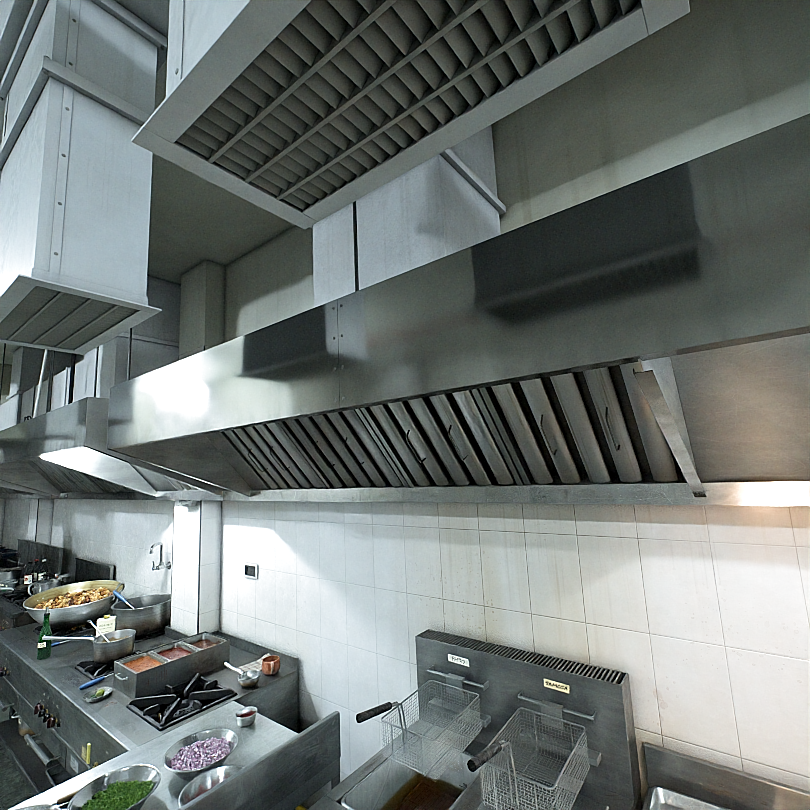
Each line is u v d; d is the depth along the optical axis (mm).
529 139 1847
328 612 2319
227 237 2918
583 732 1331
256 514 2789
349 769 2136
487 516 1809
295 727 2341
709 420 1095
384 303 1006
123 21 1143
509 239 824
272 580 2630
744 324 594
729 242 613
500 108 528
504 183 1901
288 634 2498
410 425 1581
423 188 1514
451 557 1895
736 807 1221
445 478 1696
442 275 912
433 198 1483
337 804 1341
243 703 2134
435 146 586
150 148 565
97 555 4345
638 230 687
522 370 785
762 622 1255
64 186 992
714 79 1450
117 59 1124
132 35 1163
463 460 1587
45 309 1074
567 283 749
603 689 1379
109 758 1872
